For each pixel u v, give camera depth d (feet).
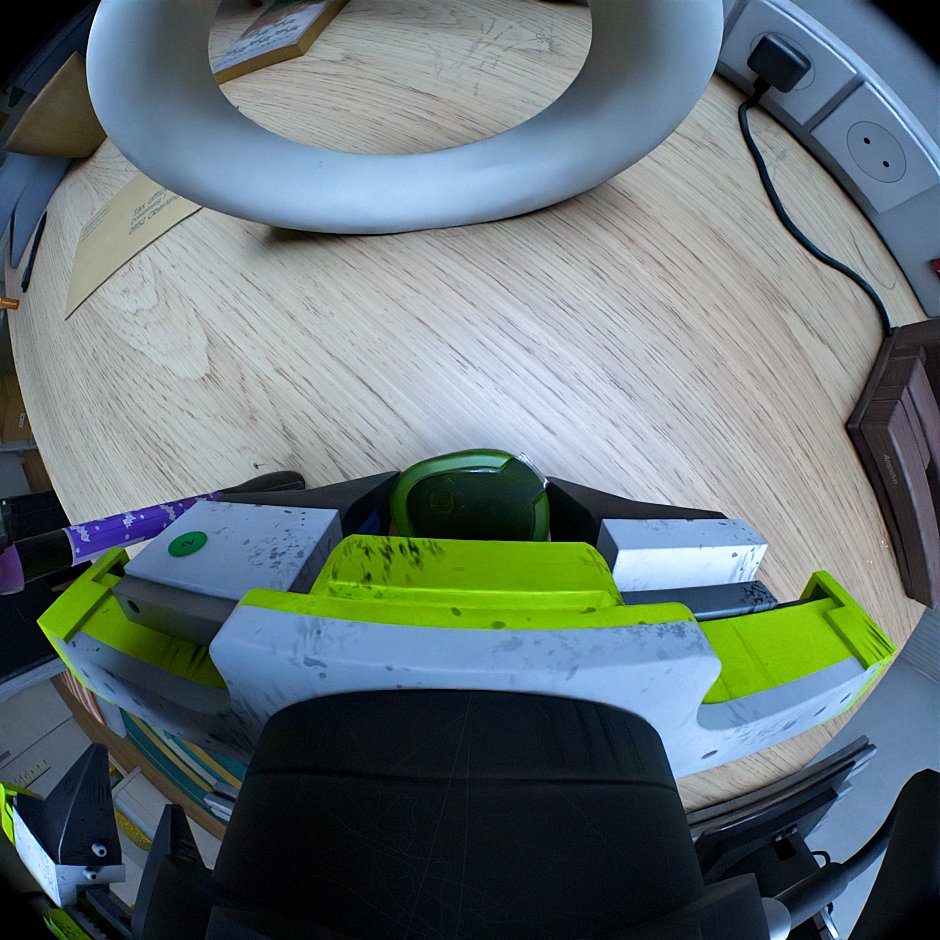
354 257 0.533
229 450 0.588
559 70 0.448
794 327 0.492
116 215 0.530
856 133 0.229
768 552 0.546
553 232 0.509
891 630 0.539
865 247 0.433
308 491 0.293
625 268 0.508
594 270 0.513
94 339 0.586
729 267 0.490
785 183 0.442
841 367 0.489
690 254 0.495
